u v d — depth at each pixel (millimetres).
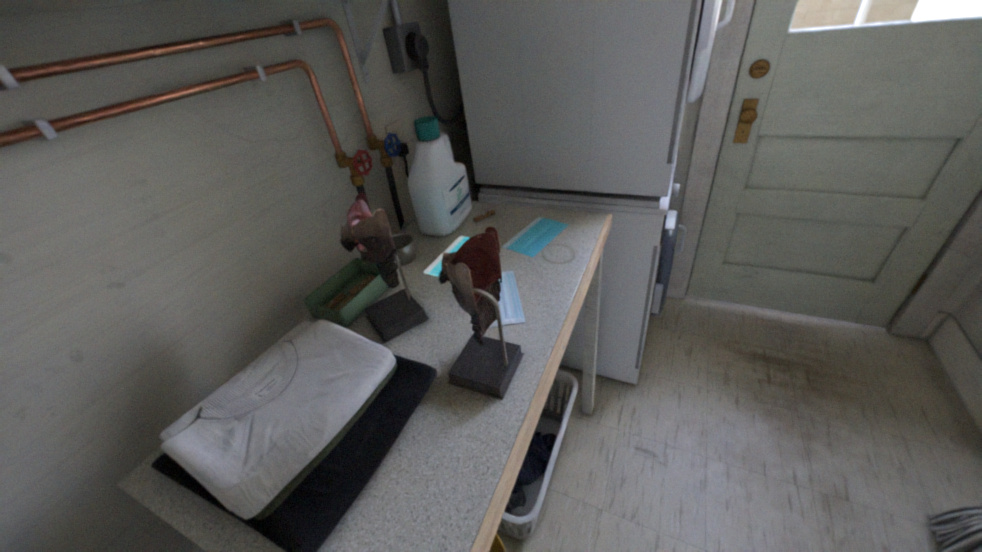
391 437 573
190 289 701
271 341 869
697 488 1292
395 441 583
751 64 1363
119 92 572
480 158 1288
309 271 934
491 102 1158
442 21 1258
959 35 1131
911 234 1462
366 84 1005
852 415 1424
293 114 832
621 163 1105
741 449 1375
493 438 567
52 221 531
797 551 1126
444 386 654
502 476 522
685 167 1652
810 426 1411
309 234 917
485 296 560
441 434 583
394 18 1036
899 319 1637
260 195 793
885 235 1513
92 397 599
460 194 1073
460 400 627
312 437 523
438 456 555
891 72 1233
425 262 969
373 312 794
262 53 752
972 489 1195
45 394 551
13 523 542
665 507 1258
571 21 951
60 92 519
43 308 536
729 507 1236
